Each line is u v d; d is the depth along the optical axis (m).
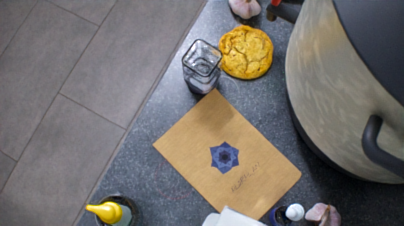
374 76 0.425
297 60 0.647
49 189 1.692
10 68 1.810
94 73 1.802
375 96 0.463
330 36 0.493
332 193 0.784
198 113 0.817
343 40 0.464
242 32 0.844
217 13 0.866
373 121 0.473
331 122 0.604
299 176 0.790
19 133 1.744
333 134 0.625
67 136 1.741
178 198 0.784
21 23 1.859
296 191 0.786
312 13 0.547
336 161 0.697
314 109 0.634
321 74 0.559
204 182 0.788
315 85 0.593
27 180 1.700
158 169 0.796
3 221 1.660
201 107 0.819
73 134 1.743
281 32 0.857
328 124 0.618
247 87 0.831
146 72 1.801
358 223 0.771
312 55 0.570
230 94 0.828
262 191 0.785
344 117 0.559
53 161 1.718
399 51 0.420
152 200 0.783
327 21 0.491
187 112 0.818
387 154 0.461
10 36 1.845
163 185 0.789
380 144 0.541
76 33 1.844
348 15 0.435
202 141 0.806
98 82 1.793
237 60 0.829
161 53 1.820
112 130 1.746
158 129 0.813
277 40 0.853
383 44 0.424
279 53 0.847
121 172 0.795
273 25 0.860
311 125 0.678
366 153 0.466
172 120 0.817
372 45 0.426
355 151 0.612
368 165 0.631
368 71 0.444
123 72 1.802
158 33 1.841
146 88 1.786
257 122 0.815
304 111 0.678
